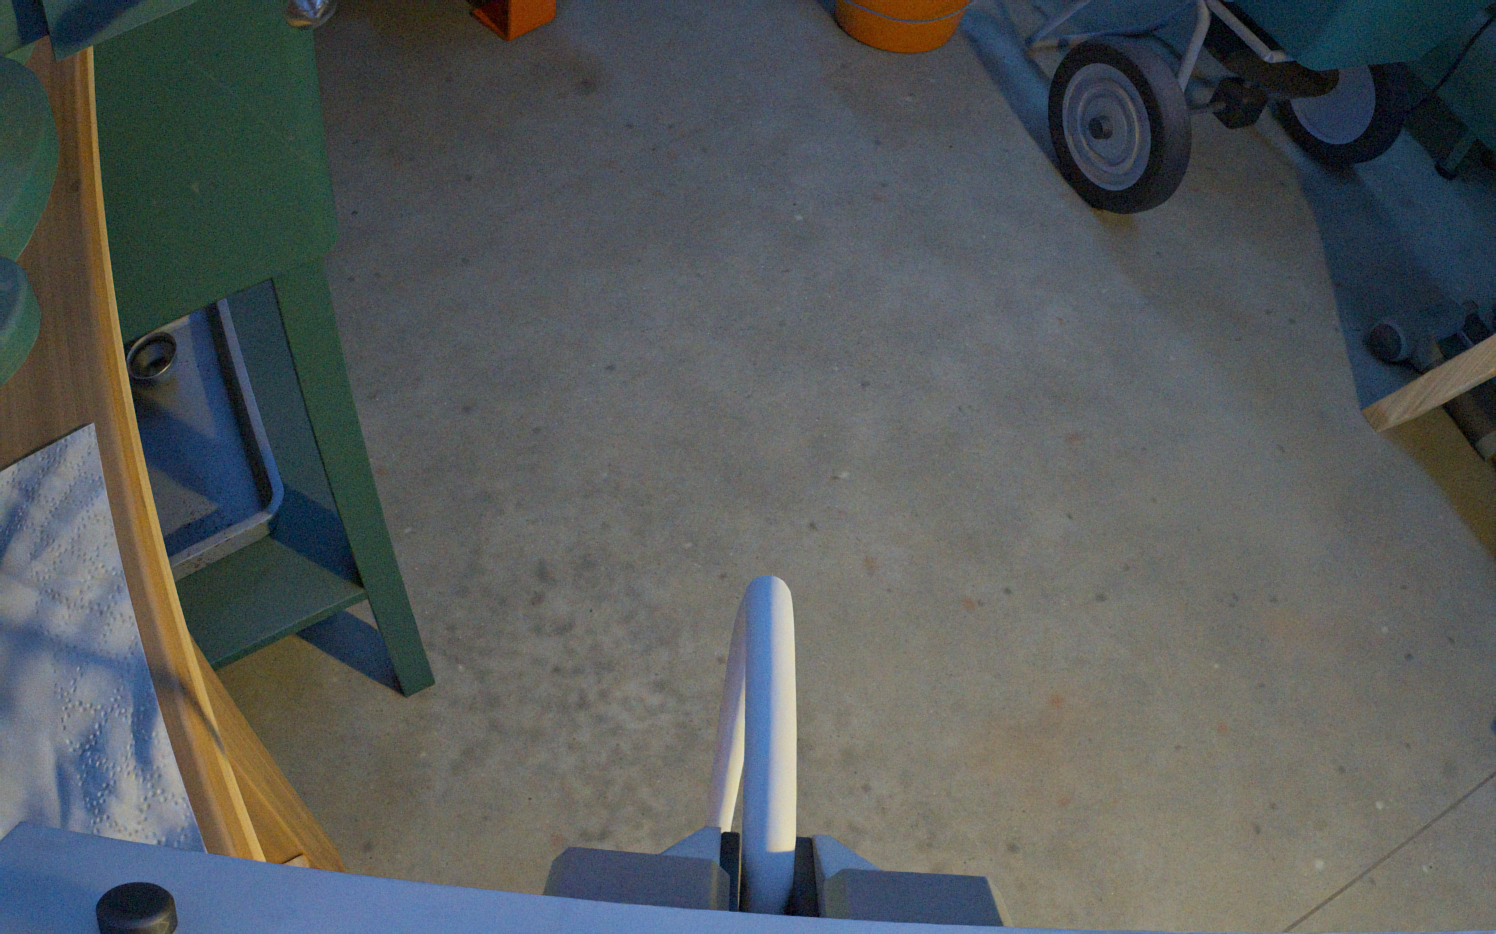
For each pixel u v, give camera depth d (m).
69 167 0.255
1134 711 1.317
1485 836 1.387
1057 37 1.786
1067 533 1.390
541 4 1.463
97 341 0.239
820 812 1.166
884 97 1.628
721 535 1.259
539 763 1.098
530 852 1.060
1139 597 1.381
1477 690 1.476
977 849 1.198
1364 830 1.340
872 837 1.171
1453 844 1.368
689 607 1.214
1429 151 1.985
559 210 1.378
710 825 0.246
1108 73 1.496
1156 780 1.289
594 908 0.079
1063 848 1.226
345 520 0.806
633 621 1.188
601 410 1.278
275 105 0.469
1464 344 1.739
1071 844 1.230
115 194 0.437
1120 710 1.312
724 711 0.197
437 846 1.032
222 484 0.884
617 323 1.332
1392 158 1.935
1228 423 1.537
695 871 0.097
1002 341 1.485
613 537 1.220
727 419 1.321
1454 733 1.436
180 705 0.215
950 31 1.687
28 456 0.221
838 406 1.372
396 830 1.024
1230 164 1.783
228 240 0.517
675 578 1.222
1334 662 1.425
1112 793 1.268
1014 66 1.743
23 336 0.225
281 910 0.069
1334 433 1.588
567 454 1.243
